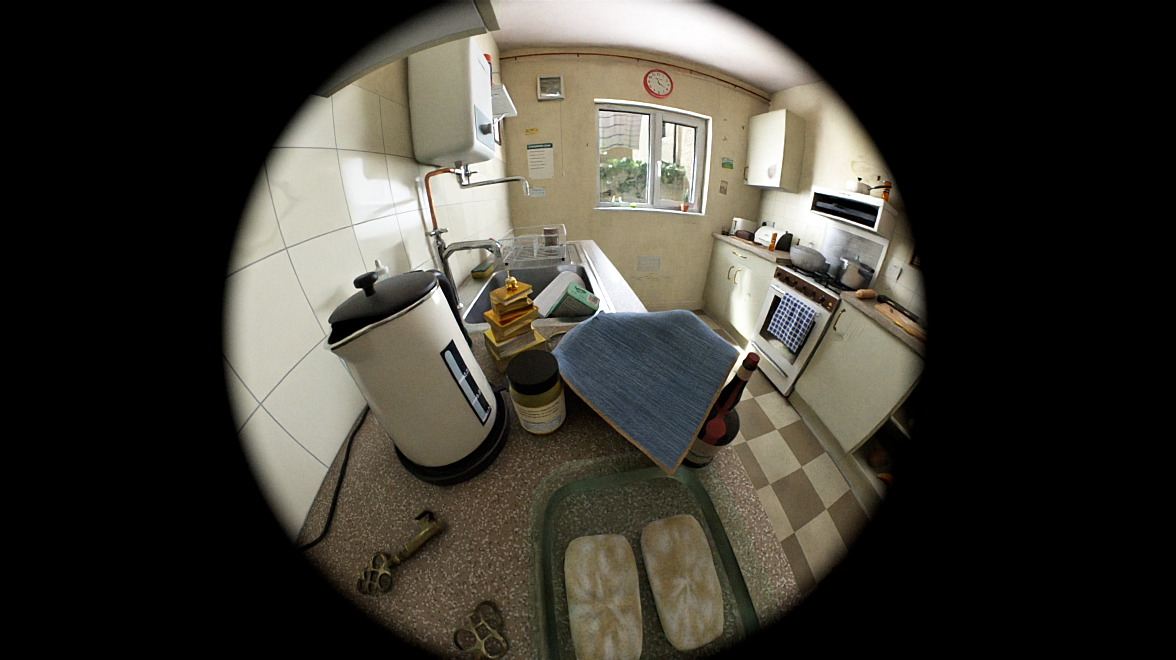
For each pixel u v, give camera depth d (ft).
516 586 0.440
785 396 4.199
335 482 0.601
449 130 1.302
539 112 4.299
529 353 0.895
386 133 1.006
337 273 0.853
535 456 0.856
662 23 2.116
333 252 0.808
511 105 2.521
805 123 2.937
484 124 1.510
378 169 1.040
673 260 6.897
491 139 1.822
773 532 0.464
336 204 0.768
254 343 0.378
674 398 0.762
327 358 0.781
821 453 2.771
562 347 1.076
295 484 0.430
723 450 0.800
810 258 3.232
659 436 0.696
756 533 0.484
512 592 0.422
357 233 0.974
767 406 4.073
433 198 1.858
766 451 3.205
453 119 1.255
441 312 0.627
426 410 0.591
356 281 0.455
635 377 0.864
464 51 0.922
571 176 5.351
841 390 2.557
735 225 5.866
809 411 3.424
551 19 2.218
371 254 1.123
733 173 5.264
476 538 0.562
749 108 3.979
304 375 0.626
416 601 0.332
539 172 5.218
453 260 2.415
